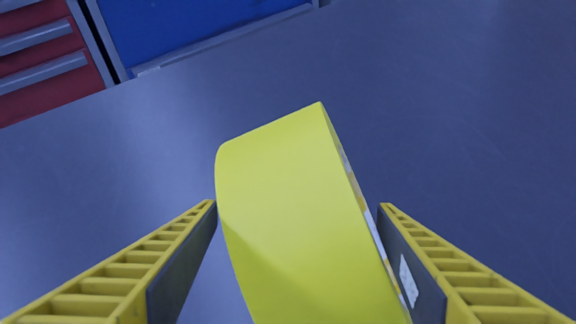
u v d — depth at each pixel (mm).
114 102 714
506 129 602
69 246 534
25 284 504
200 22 1387
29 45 1149
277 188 160
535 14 781
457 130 608
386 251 153
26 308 84
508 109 627
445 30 771
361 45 763
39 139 669
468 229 503
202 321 457
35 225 560
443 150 586
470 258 114
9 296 495
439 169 565
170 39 1372
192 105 693
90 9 1202
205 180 586
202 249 148
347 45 766
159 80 744
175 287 116
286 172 163
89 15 1340
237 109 677
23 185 608
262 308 153
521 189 533
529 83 660
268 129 189
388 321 150
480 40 743
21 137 676
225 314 460
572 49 706
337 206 151
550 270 462
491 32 756
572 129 591
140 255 115
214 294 476
